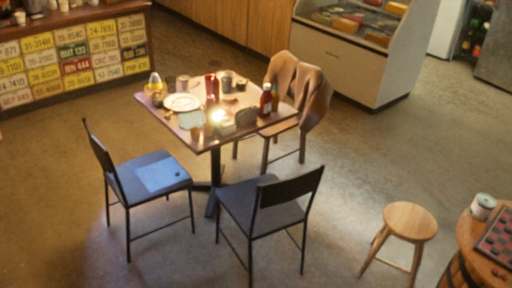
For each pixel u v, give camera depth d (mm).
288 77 2940
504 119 4022
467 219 1755
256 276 2302
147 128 3537
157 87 2401
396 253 2494
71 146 3257
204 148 2057
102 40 3807
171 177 2304
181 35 5524
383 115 3941
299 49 4343
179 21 6016
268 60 4829
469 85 4657
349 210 2796
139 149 3270
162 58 4835
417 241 2013
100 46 3823
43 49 3477
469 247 1616
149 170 2347
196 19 5726
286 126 2836
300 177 1792
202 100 2481
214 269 2328
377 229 2659
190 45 5234
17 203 2679
